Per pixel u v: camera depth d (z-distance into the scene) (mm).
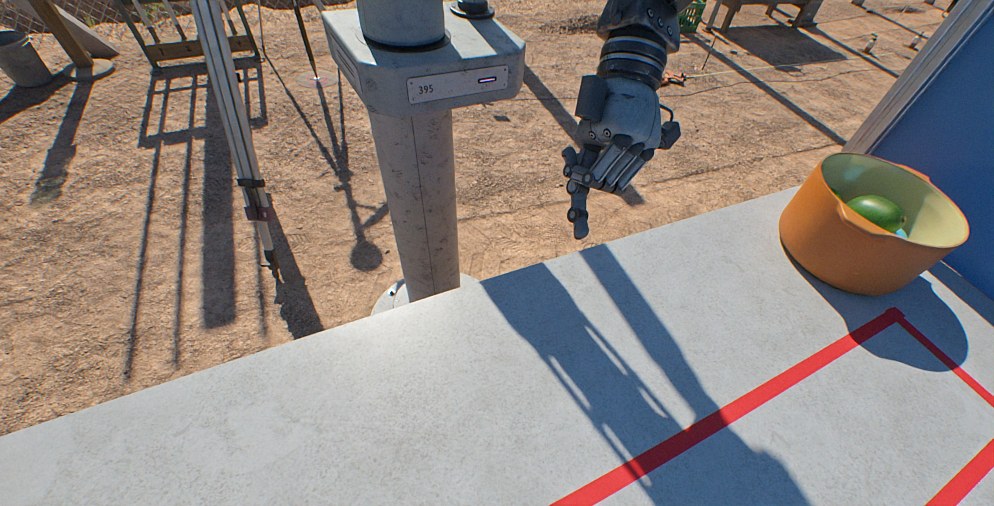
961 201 641
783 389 496
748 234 665
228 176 1764
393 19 585
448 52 634
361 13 597
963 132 610
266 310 1389
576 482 405
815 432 467
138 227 1541
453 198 941
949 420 499
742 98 2842
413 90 622
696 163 2246
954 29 559
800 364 522
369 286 1497
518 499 390
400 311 499
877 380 522
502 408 442
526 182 1960
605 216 1878
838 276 585
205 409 404
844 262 567
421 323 492
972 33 555
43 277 1364
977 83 577
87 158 1740
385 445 405
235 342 1306
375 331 479
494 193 1885
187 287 1407
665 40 320
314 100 2196
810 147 2539
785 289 600
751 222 686
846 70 3502
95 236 1493
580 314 527
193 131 1928
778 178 2266
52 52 2236
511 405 445
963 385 534
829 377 515
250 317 1366
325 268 1523
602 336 511
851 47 3933
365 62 587
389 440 408
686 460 431
